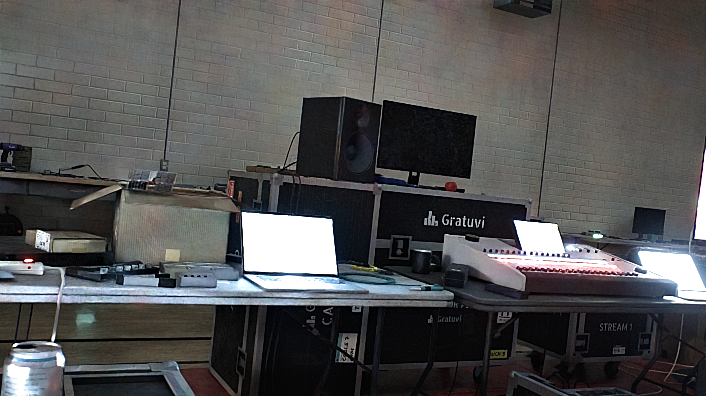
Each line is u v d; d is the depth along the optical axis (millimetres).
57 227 6008
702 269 3241
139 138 6285
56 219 6000
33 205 5907
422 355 3526
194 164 6539
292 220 2375
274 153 6913
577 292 2596
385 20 7412
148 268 2036
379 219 3352
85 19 6005
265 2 6765
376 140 3199
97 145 6119
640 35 9275
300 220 2390
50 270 1962
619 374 4439
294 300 2041
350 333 3151
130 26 6185
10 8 5727
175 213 2277
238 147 6732
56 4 5889
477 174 8133
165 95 6370
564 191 8807
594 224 9099
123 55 6173
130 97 6224
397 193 3391
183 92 6446
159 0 6289
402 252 3426
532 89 8446
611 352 4155
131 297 1822
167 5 6325
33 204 5906
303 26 6971
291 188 2967
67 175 5551
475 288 2525
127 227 2221
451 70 7860
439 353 3576
